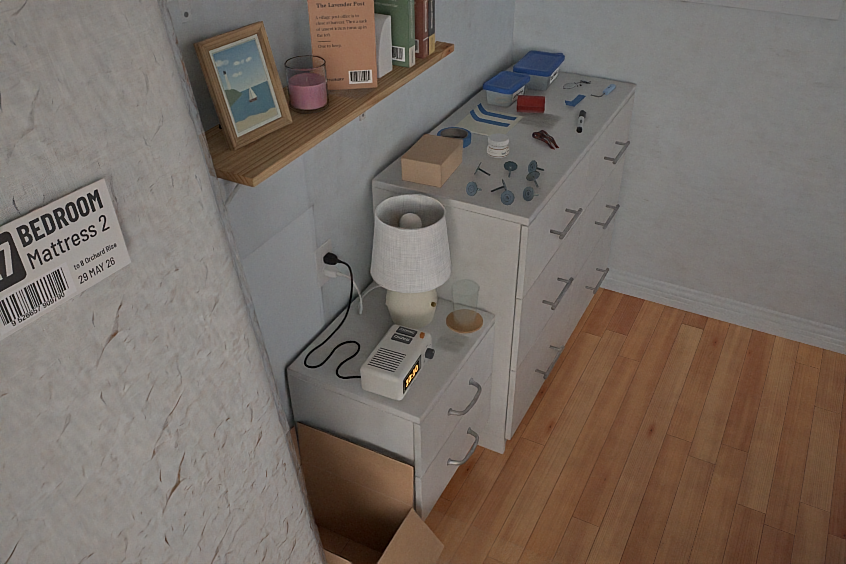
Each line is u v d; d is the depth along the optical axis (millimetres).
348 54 1561
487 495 2251
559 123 2325
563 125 2313
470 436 2180
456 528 2157
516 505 2220
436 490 2027
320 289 1986
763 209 2627
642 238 2906
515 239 1920
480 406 2189
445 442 1986
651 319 2924
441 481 2046
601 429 2462
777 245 2671
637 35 2518
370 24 1533
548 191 1978
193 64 1368
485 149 2182
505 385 2212
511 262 1964
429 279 1886
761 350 2773
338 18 1516
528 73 2508
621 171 2755
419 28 1718
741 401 2561
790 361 2723
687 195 2730
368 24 1532
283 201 1730
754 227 2676
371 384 1803
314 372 1892
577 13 2573
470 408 1951
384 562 1790
